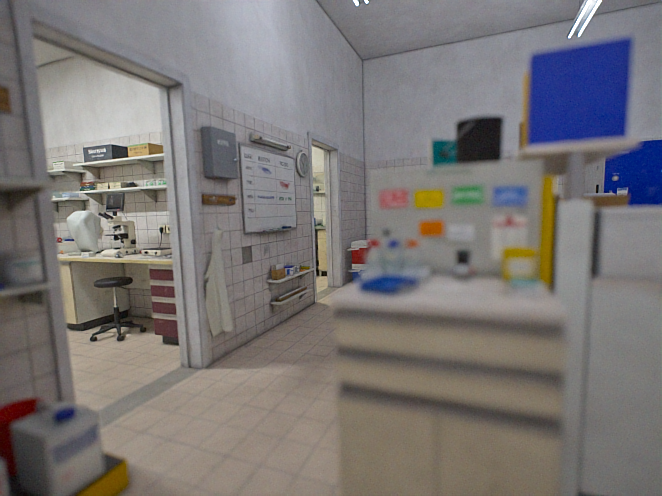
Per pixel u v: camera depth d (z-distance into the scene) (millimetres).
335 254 5419
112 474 1463
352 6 4654
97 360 2919
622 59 1127
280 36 3700
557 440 886
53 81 4248
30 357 1648
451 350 957
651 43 4852
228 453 1731
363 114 6421
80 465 1361
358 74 6143
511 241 1239
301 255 4208
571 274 1213
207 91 2711
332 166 5273
